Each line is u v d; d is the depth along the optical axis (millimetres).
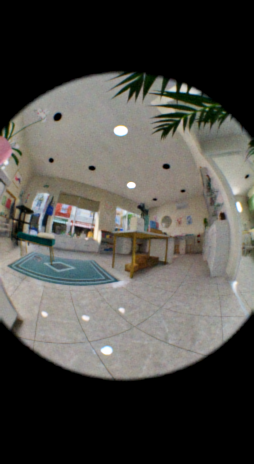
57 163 1543
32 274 317
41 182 1793
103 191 3810
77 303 344
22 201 1140
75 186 2952
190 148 734
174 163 1682
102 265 1620
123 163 2155
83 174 2587
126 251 3550
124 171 2554
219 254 462
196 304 189
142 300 521
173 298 440
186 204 3390
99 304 422
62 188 2567
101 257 2393
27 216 1442
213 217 1015
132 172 2576
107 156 1832
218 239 537
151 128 678
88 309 318
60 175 2271
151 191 3685
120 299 545
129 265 1380
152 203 4972
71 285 591
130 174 2698
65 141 784
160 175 2474
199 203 2843
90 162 2009
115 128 786
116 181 3184
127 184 3361
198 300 221
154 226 1573
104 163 2140
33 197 1608
